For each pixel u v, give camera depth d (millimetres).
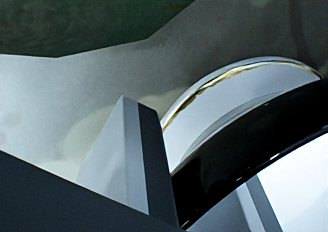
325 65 158
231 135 102
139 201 82
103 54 138
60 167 152
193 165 103
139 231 53
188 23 140
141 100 148
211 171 97
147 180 89
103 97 144
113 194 89
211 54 146
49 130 145
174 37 141
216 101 147
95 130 149
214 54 147
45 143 147
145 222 55
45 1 76
